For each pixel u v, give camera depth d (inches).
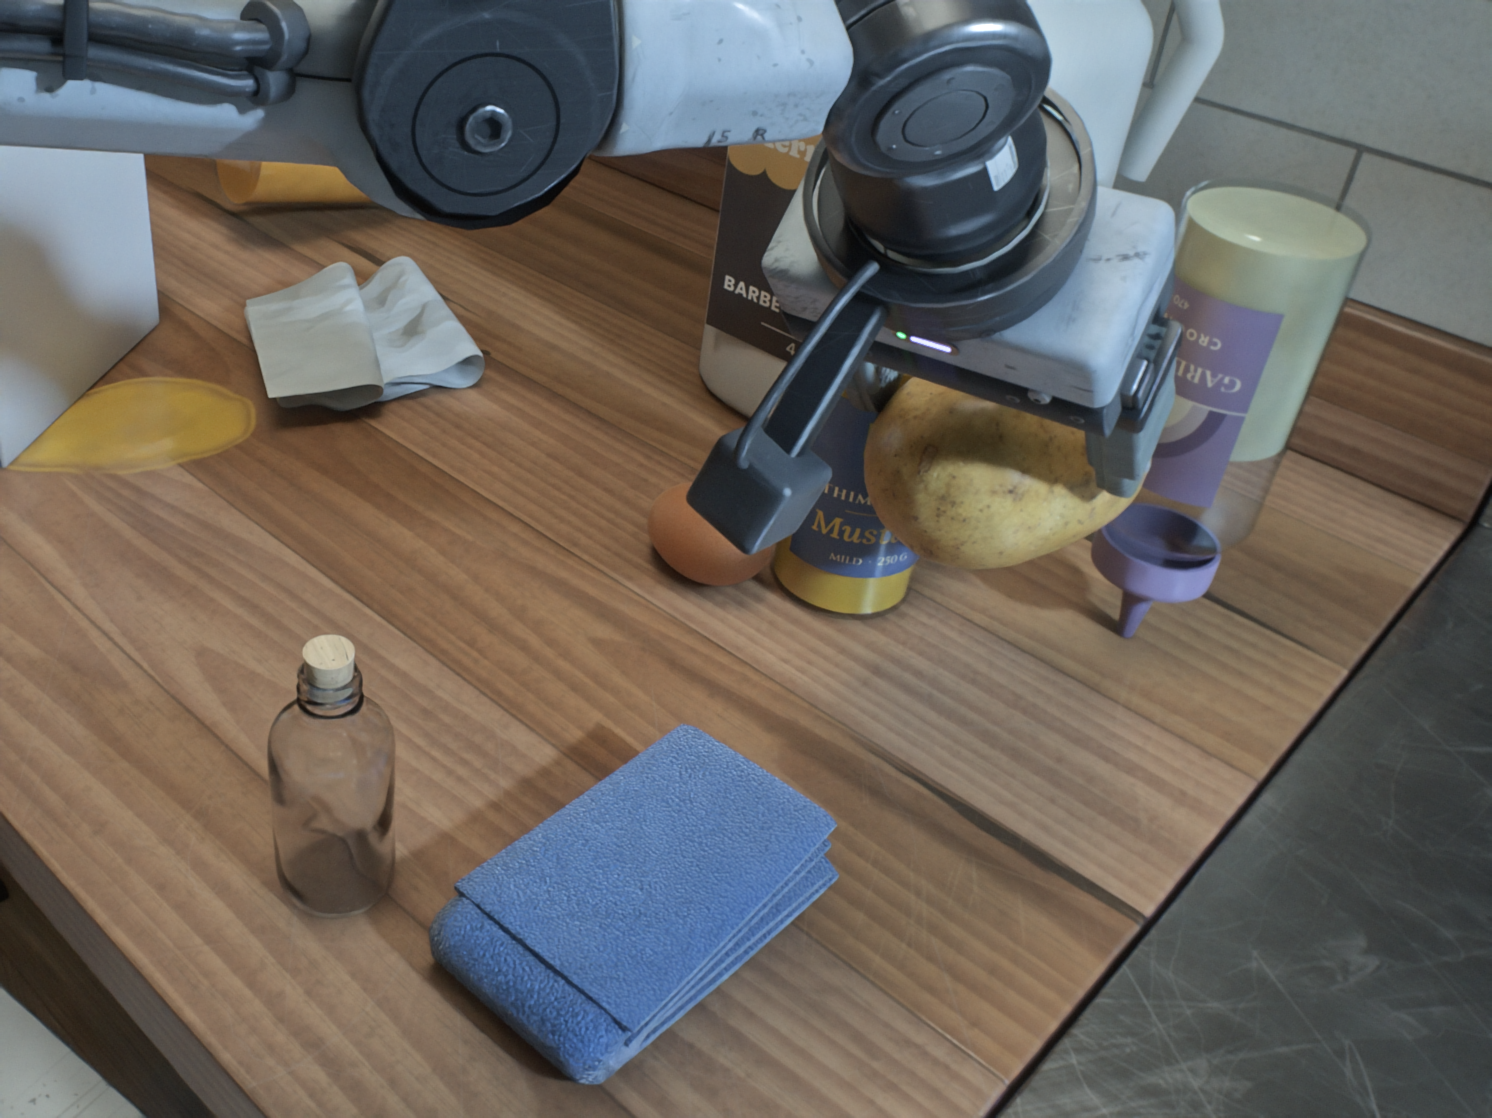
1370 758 21.19
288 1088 16.62
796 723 21.67
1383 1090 16.73
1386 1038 17.30
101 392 29.02
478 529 25.50
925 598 24.13
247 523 25.53
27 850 19.68
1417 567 25.02
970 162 12.33
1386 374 26.16
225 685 22.14
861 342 14.08
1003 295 13.48
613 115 11.10
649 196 37.29
